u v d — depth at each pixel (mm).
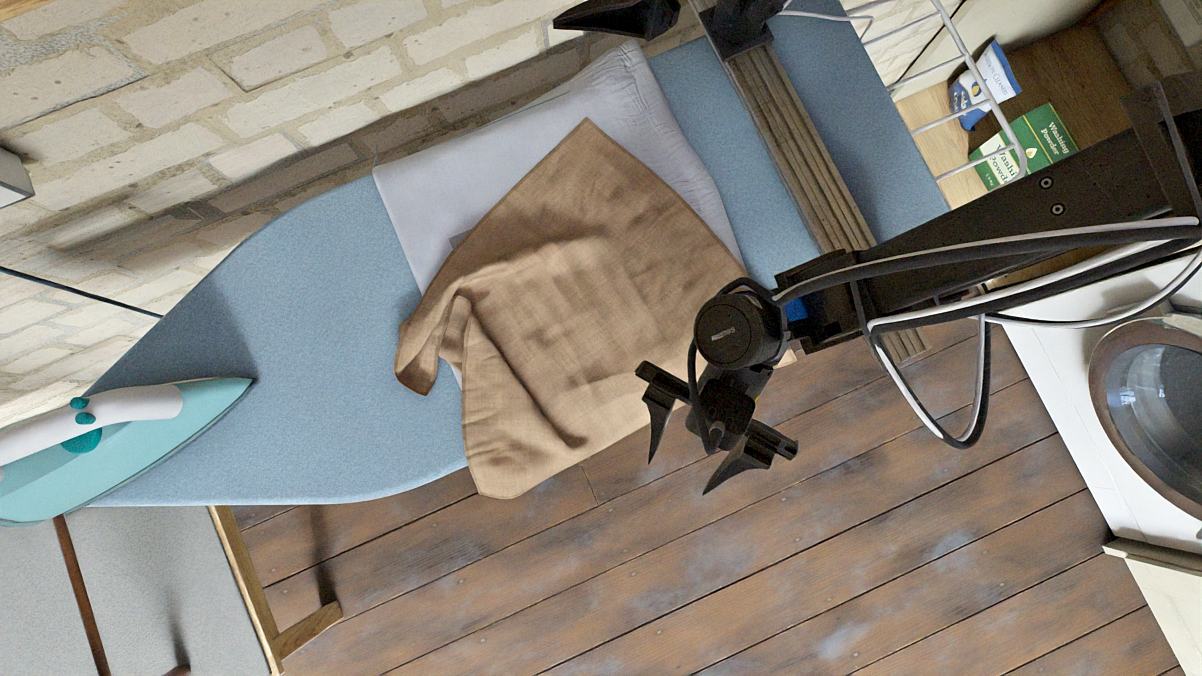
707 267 774
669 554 1581
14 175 627
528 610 1564
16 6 258
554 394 753
